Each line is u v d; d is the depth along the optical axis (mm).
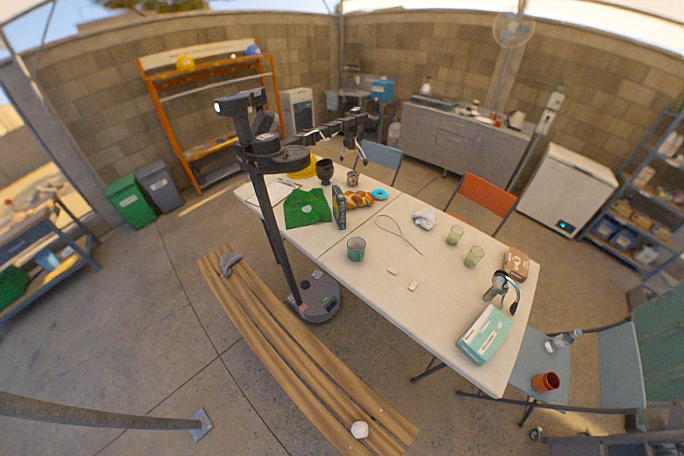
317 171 1279
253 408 1109
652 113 1165
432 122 2525
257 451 947
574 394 1010
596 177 1520
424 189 2687
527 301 775
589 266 1757
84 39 1133
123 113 1781
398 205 1227
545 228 2180
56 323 1341
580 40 1316
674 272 1512
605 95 1430
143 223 2262
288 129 3426
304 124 3405
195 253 1974
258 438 995
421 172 3008
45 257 1428
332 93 3323
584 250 1920
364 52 3149
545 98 1906
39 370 1031
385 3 2365
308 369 897
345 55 3220
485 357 590
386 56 2963
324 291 1506
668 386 645
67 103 1312
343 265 934
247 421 1055
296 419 1078
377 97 3001
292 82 3166
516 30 1528
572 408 581
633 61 1073
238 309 1098
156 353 1289
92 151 1714
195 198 2669
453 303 793
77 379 1061
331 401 805
